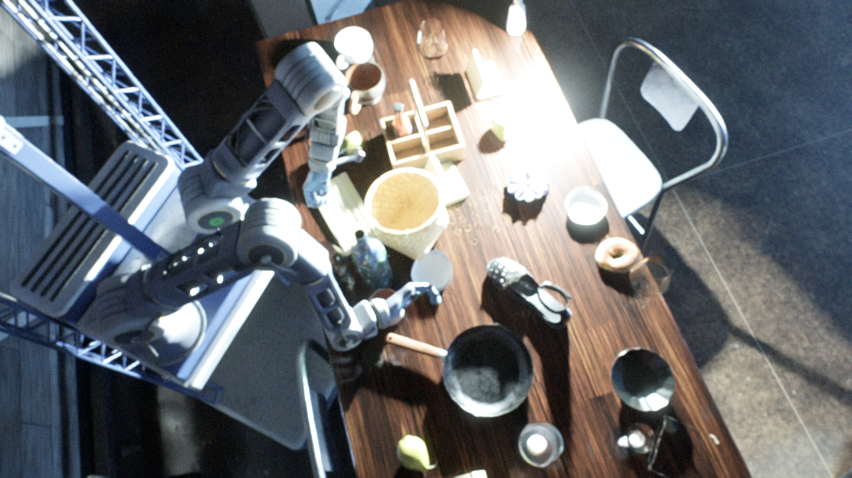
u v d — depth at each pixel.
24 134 2.563
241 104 2.980
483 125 1.756
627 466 1.359
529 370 1.435
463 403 1.419
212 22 3.213
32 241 2.384
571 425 1.402
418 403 1.445
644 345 1.466
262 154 1.114
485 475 1.371
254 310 2.342
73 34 2.950
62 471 2.147
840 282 2.418
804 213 2.547
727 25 2.975
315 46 1.052
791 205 2.566
